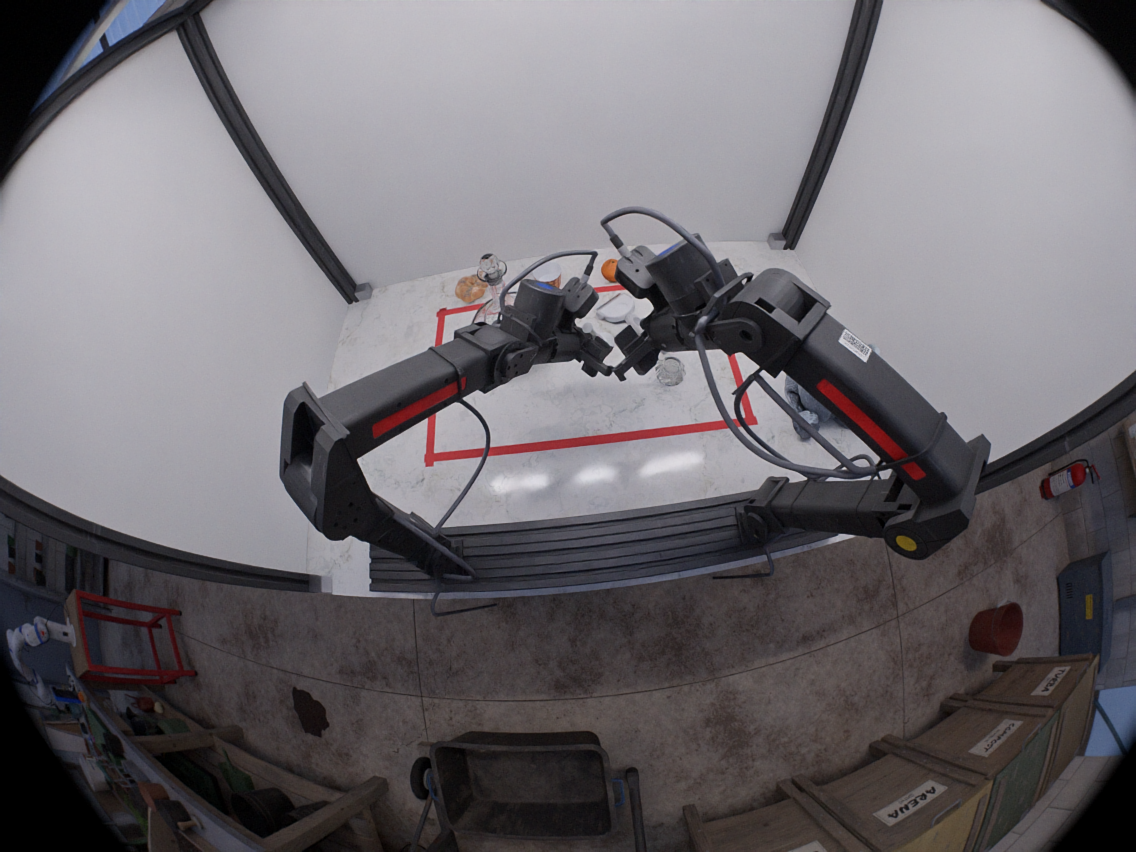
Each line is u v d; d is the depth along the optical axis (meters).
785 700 1.144
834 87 0.515
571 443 0.753
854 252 0.701
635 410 0.775
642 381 0.802
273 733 1.062
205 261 0.430
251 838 0.309
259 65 0.327
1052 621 0.936
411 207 0.762
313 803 0.722
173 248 0.346
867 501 0.333
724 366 0.808
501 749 0.954
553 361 0.552
